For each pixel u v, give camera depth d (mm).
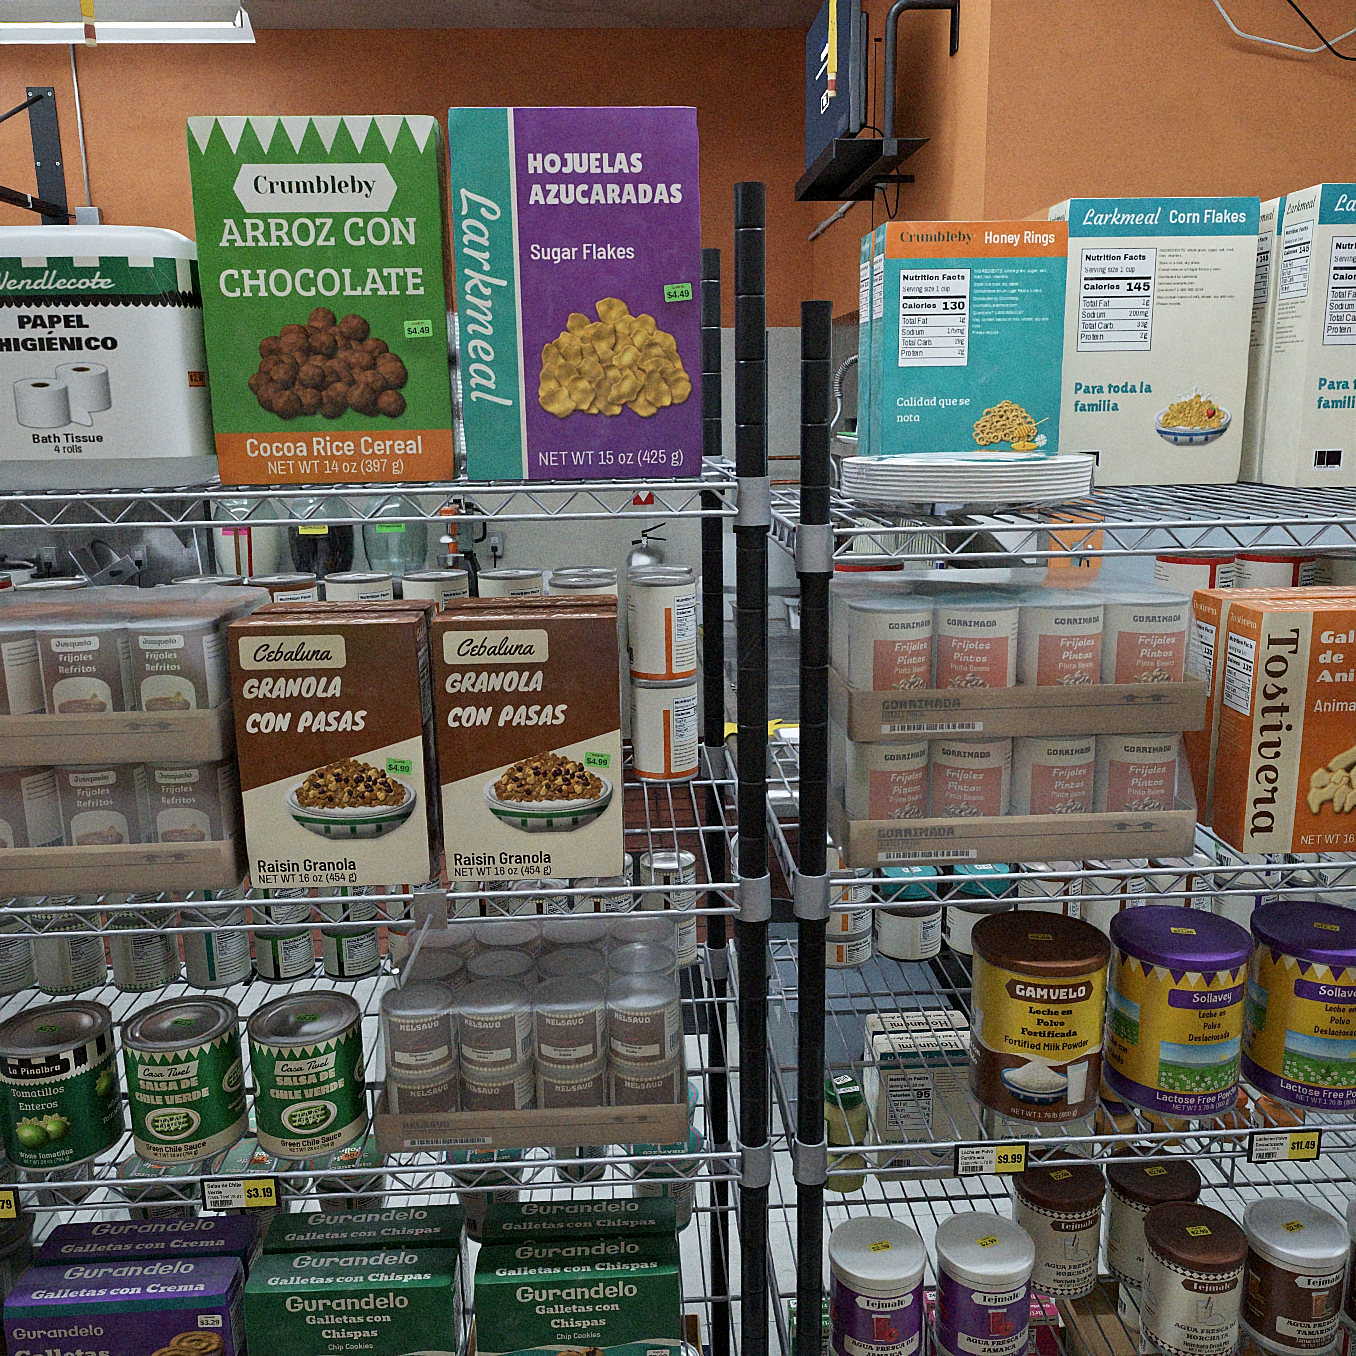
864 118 3469
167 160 5550
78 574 5560
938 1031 1555
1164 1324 1250
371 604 1136
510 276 995
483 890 1476
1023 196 3132
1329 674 1092
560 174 980
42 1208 1119
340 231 983
